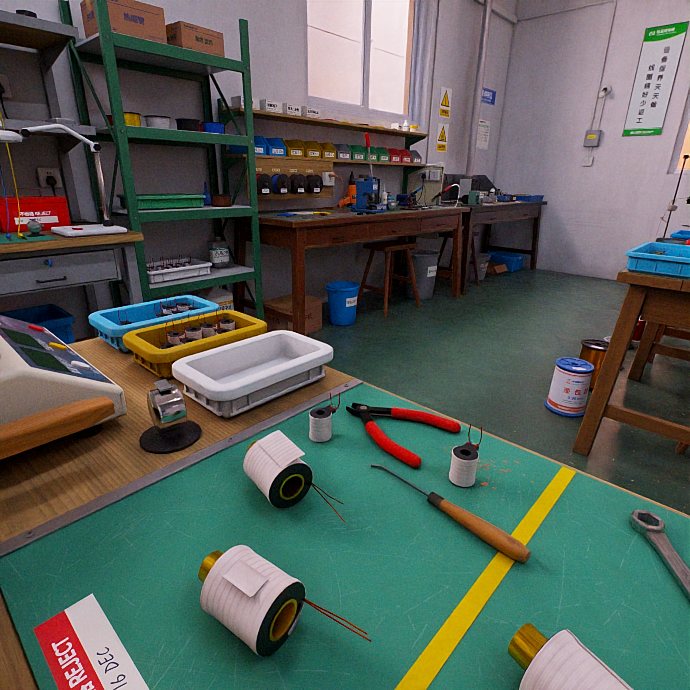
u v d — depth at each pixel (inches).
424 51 153.59
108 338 26.37
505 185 207.73
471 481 14.83
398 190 159.39
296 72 115.32
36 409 15.45
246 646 9.76
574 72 177.73
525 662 8.72
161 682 9.04
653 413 80.23
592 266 191.27
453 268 151.73
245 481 14.99
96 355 25.28
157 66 89.14
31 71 75.00
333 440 17.41
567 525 13.35
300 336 23.76
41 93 76.73
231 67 84.61
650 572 11.80
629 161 172.85
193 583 11.24
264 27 105.59
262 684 9.04
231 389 17.88
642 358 90.94
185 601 10.76
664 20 155.61
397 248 131.00
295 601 9.80
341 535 12.82
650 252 66.46
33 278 61.43
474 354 105.48
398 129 139.84
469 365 99.24
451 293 160.54
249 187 94.87
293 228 95.95
